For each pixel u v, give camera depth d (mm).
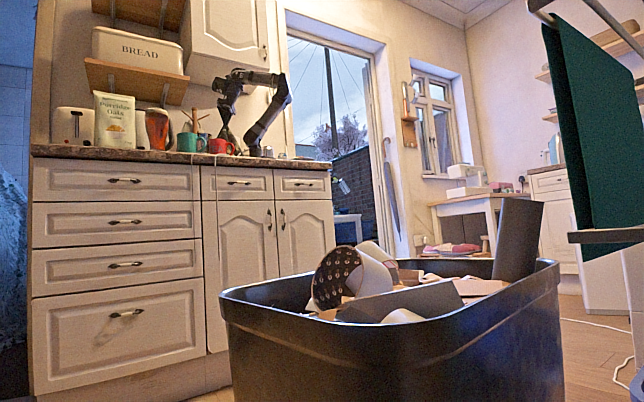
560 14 2617
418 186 2634
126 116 1146
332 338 203
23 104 3456
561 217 2139
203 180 1223
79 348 954
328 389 213
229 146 1421
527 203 389
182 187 1181
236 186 1290
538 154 2784
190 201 1299
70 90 1447
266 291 428
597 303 1664
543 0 515
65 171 1003
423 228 2595
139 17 1601
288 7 2163
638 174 731
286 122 2019
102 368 980
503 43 3031
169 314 1098
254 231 1303
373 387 194
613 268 1630
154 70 1363
